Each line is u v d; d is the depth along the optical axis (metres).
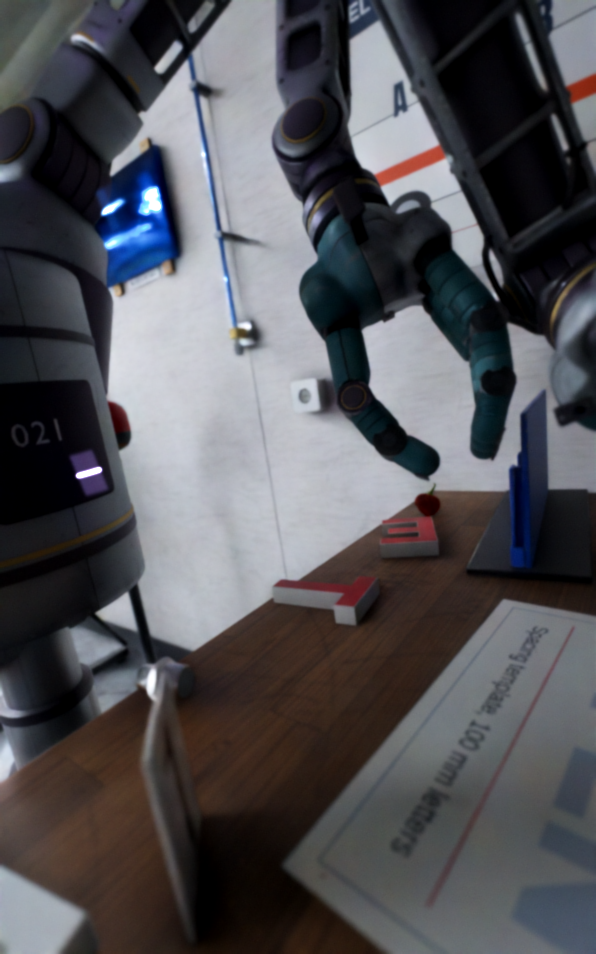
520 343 0.911
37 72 3.467
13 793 0.279
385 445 0.417
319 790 0.249
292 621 0.437
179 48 1.200
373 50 0.928
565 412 0.281
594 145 0.768
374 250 0.394
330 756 0.271
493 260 0.900
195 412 1.535
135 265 1.483
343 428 1.207
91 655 2.228
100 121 0.624
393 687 0.323
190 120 1.239
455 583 0.464
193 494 1.657
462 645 0.359
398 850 0.211
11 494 0.468
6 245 0.562
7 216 0.566
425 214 0.389
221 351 1.393
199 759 0.284
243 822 0.236
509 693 0.299
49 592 0.500
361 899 0.193
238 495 1.517
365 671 0.345
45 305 0.497
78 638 2.426
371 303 0.435
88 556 0.532
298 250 1.149
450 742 0.267
